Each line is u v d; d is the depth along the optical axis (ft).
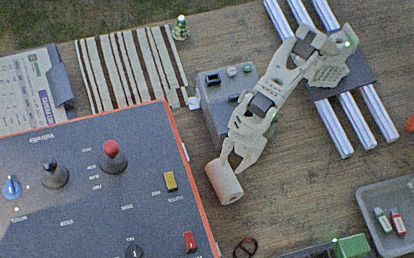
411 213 3.688
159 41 3.982
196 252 3.142
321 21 4.108
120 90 3.844
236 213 3.639
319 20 4.110
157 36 3.993
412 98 3.955
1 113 3.745
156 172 3.272
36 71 3.850
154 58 3.931
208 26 4.048
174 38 4.004
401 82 3.989
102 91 3.834
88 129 3.331
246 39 4.031
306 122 3.858
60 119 3.753
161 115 3.382
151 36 3.986
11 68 3.848
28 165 3.246
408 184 3.733
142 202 3.214
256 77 3.706
